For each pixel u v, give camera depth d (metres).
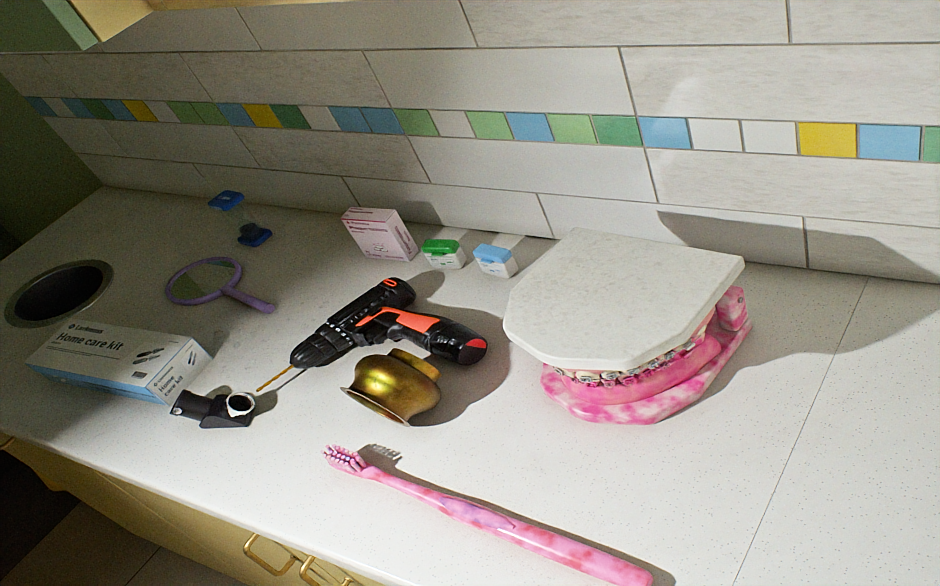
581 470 0.849
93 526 2.045
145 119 1.357
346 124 1.133
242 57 1.110
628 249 0.887
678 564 0.747
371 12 0.939
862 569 0.702
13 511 2.159
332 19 0.976
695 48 0.795
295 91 1.122
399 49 0.972
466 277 1.133
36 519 2.115
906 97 0.742
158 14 1.112
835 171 0.843
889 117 0.766
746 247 0.992
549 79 0.907
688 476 0.812
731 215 0.959
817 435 0.809
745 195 0.923
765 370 0.884
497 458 0.888
